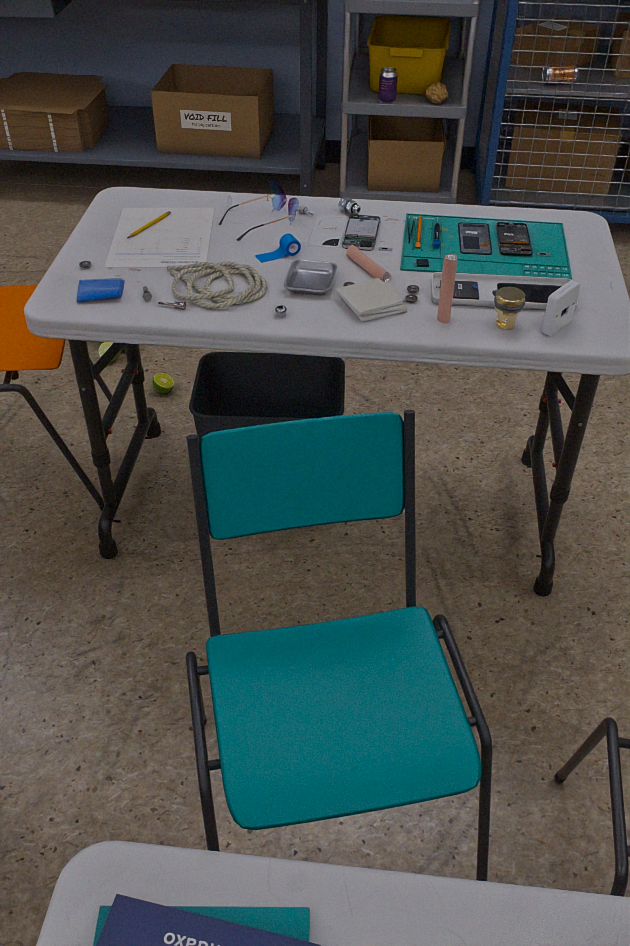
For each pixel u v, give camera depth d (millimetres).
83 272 1898
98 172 4011
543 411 2342
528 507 2439
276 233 2030
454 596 2207
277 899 942
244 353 2309
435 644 1531
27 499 2455
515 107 3854
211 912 920
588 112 3557
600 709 1971
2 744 1902
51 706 1971
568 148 3453
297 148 3645
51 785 1833
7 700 1982
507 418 2724
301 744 1397
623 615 2165
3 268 3379
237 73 3668
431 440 2646
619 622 2149
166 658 2067
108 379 2863
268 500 1503
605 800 1814
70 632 2121
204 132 3529
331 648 1534
